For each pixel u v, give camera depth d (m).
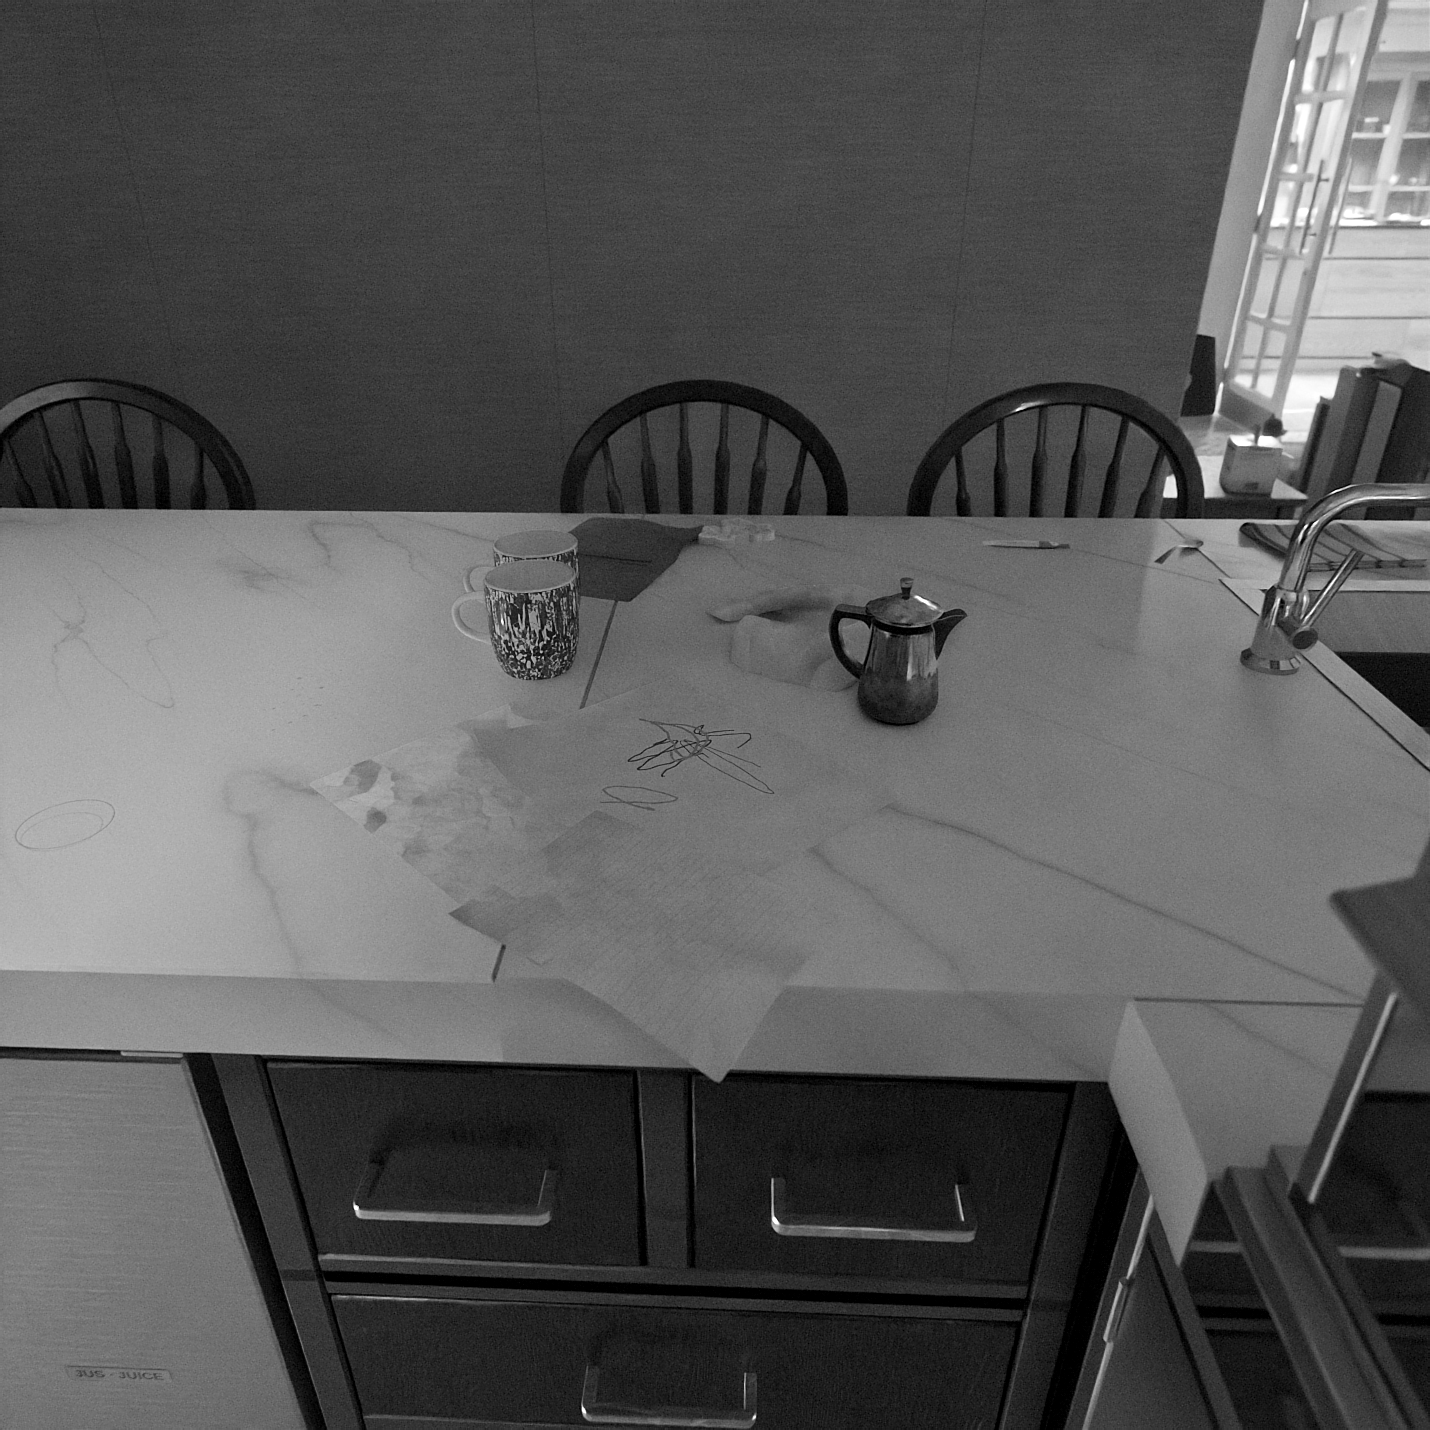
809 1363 0.828
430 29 2.153
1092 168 2.216
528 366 2.460
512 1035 0.634
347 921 0.662
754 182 2.257
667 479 2.571
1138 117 2.169
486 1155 0.731
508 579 0.987
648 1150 0.721
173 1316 0.837
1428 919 0.332
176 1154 0.745
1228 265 5.805
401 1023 0.634
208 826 0.757
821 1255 0.765
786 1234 0.699
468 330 2.428
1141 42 2.108
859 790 0.796
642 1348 0.829
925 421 2.478
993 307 2.353
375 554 1.283
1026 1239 0.746
